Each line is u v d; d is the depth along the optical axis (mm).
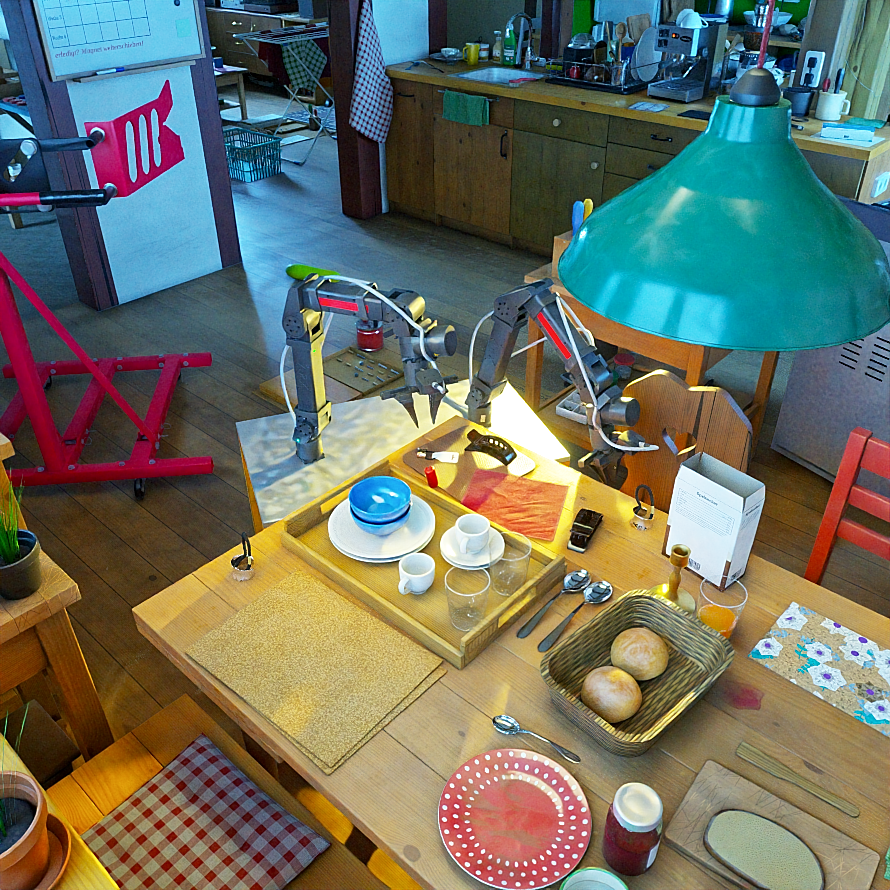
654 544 1544
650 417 1894
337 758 1158
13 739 1697
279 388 3445
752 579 1464
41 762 1652
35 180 2399
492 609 1397
